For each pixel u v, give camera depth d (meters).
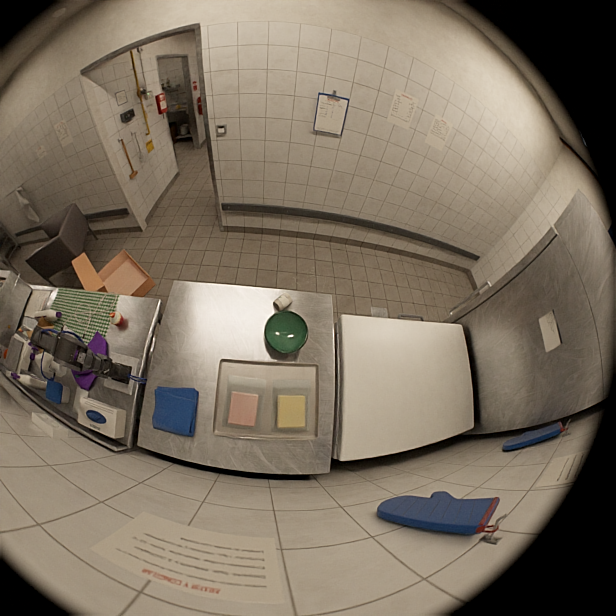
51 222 1.653
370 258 2.221
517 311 0.486
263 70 0.835
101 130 1.139
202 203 2.618
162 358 0.808
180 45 1.406
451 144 0.914
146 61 1.103
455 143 0.885
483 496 0.143
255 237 2.308
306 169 1.556
